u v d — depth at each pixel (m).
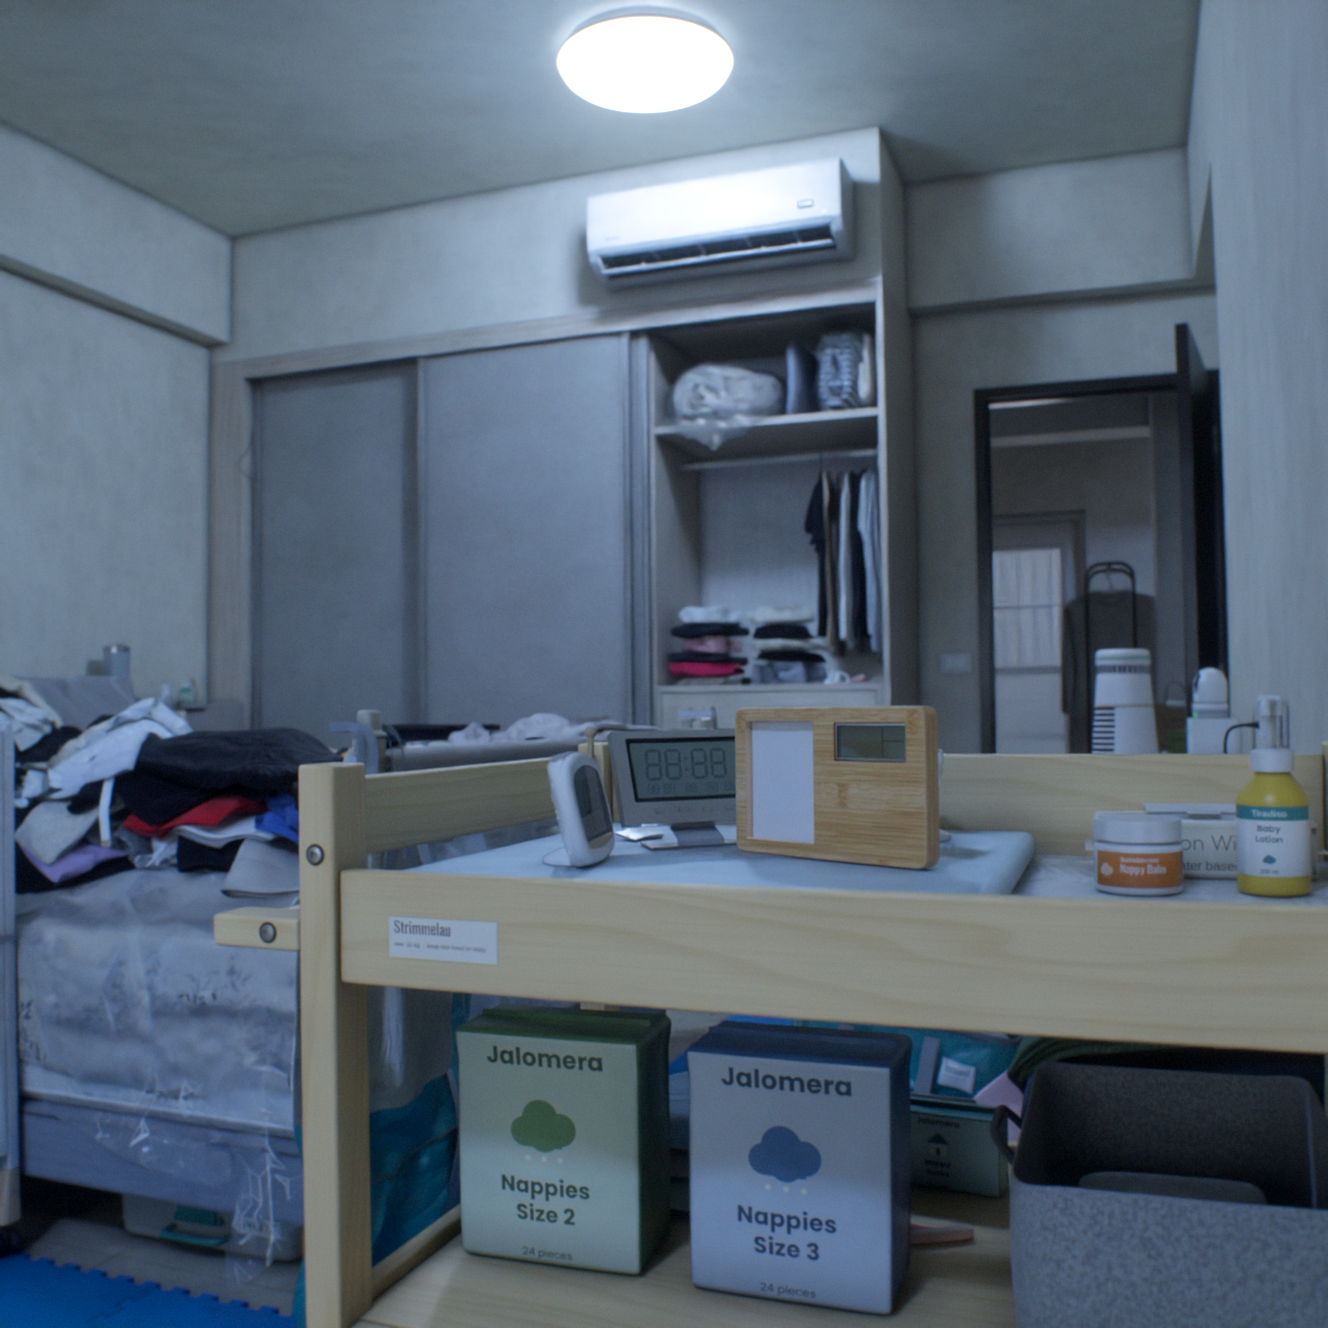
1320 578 1.805
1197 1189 1.030
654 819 1.135
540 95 4.105
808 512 4.563
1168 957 0.748
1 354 4.315
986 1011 0.785
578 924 0.883
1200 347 4.577
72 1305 1.982
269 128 4.299
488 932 0.907
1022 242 4.689
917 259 4.826
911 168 4.701
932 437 4.915
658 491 4.766
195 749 2.436
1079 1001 0.766
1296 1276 0.814
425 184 4.805
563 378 4.777
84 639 4.661
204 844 2.315
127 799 2.360
